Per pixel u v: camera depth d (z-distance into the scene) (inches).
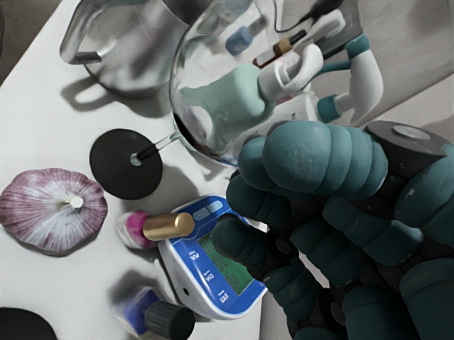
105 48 7.24
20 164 6.42
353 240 2.11
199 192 10.89
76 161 7.42
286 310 2.90
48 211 5.37
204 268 8.00
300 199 2.28
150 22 6.36
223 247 2.93
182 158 10.56
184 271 7.60
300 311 2.77
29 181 5.49
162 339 8.28
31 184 5.46
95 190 6.43
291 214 2.74
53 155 7.01
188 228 6.01
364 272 2.37
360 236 2.01
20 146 6.50
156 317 6.01
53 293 6.39
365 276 2.35
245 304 7.97
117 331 7.31
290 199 2.72
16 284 5.92
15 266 5.97
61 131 7.28
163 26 6.40
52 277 6.44
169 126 10.38
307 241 2.65
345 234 2.15
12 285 5.87
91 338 6.80
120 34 6.78
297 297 2.81
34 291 6.13
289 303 2.86
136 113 9.31
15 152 6.40
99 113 8.25
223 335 10.24
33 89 6.98
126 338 7.46
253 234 3.02
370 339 1.97
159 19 6.24
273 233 3.21
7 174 6.20
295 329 2.88
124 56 7.24
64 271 6.65
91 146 7.84
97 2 5.07
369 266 2.33
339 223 2.11
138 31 6.60
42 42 7.41
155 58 7.34
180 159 10.46
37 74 7.14
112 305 7.35
